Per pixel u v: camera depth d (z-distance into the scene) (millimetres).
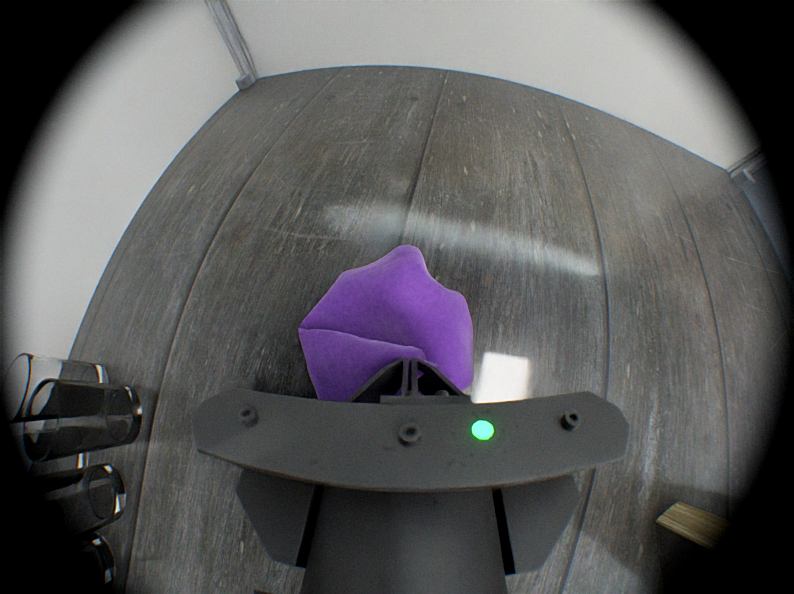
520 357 196
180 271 242
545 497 54
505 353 198
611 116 324
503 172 261
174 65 249
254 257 239
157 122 271
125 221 279
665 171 273
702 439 148
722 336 180
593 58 251
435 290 163
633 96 274
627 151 286
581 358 191
